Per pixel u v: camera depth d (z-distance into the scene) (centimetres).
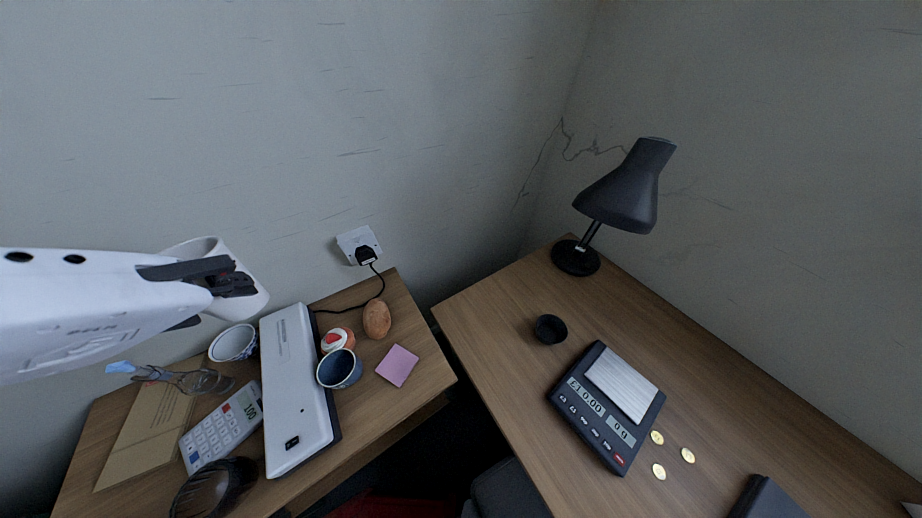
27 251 10.8
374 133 42.1
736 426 45.3
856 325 38.9
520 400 47.9
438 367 51.6
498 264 116.2
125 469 39.0
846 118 31.9
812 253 39.5
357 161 43.9
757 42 35.1
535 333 57.6
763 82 36.2
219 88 28.7
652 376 51.3
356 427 44.2
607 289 66.7
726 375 51.6
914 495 39.2
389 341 55.4
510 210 87.0
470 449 98.1
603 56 52.3
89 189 28.4
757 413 46.8
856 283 37.1
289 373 44.4
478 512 56.3
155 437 41.9
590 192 34.8
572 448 42.8
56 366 13.8
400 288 65.6
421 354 53.5
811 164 35.8
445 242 77.8
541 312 61.6
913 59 27.0
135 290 13.4
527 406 47.2
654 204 31.7
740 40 36.3
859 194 33.5
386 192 52.0
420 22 35.0
